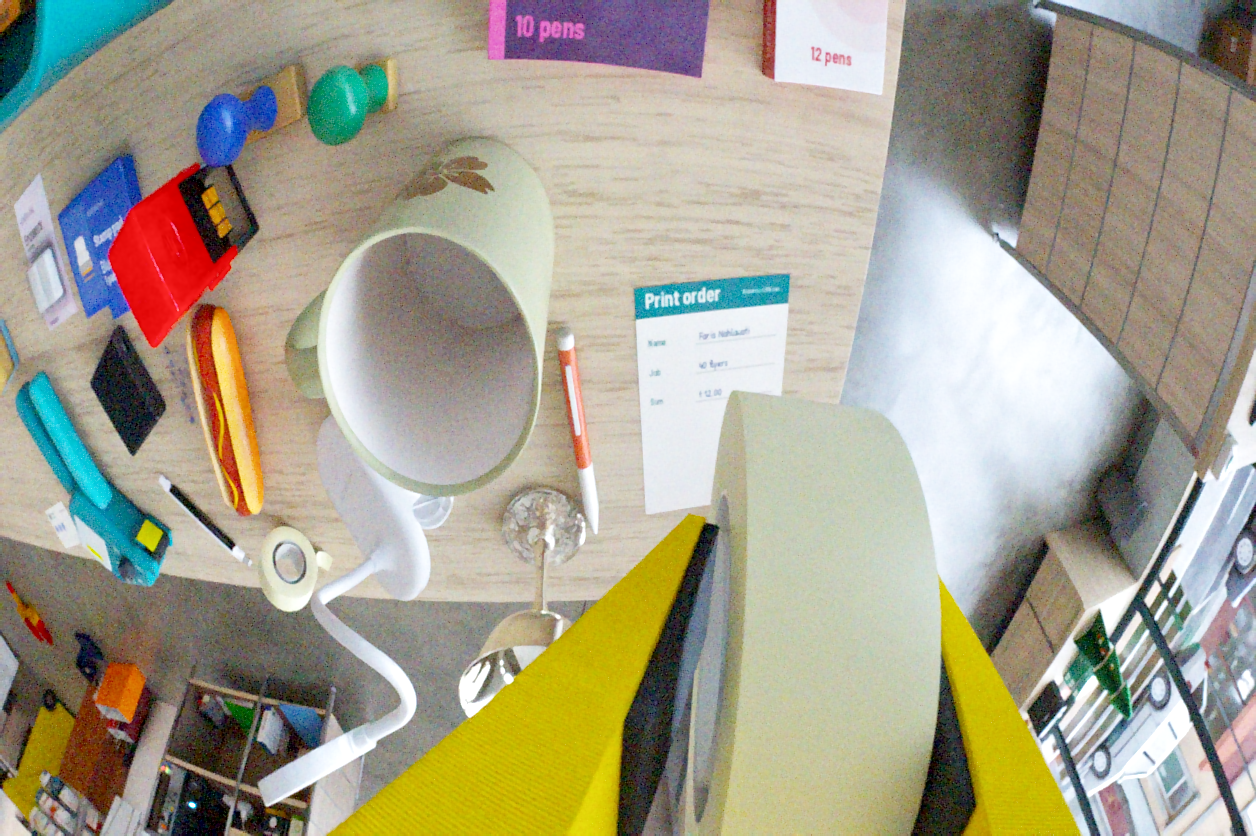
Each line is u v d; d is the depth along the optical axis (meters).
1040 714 2.124
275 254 0.266
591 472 0.362
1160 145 0.607
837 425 0.051
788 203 0.289
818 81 0.234
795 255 0.306
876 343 1.470
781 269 0.310
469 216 0.177
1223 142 0.416
